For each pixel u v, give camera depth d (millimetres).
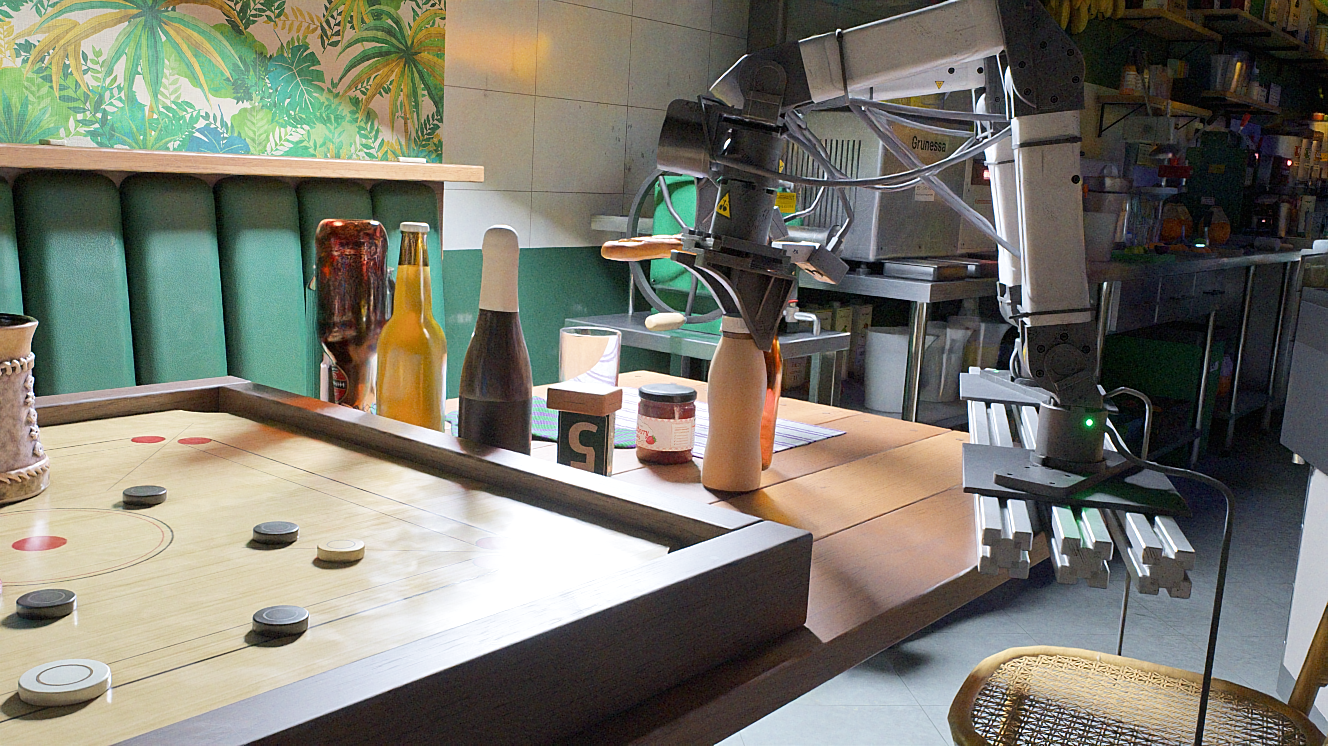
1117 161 5364
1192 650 2891
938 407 2960
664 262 2458
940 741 2348
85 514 870
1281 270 5562
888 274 2735
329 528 870
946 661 2741
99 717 569
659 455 1310
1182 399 4761
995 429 1412
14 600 704
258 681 616
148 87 1897
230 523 868
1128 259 3999
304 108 2120
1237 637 2993
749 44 2878
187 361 1872
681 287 2439
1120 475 1183
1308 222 6033
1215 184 5736
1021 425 1559
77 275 1737
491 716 625
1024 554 1012
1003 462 1210
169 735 514
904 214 2806
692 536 878
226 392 1248
